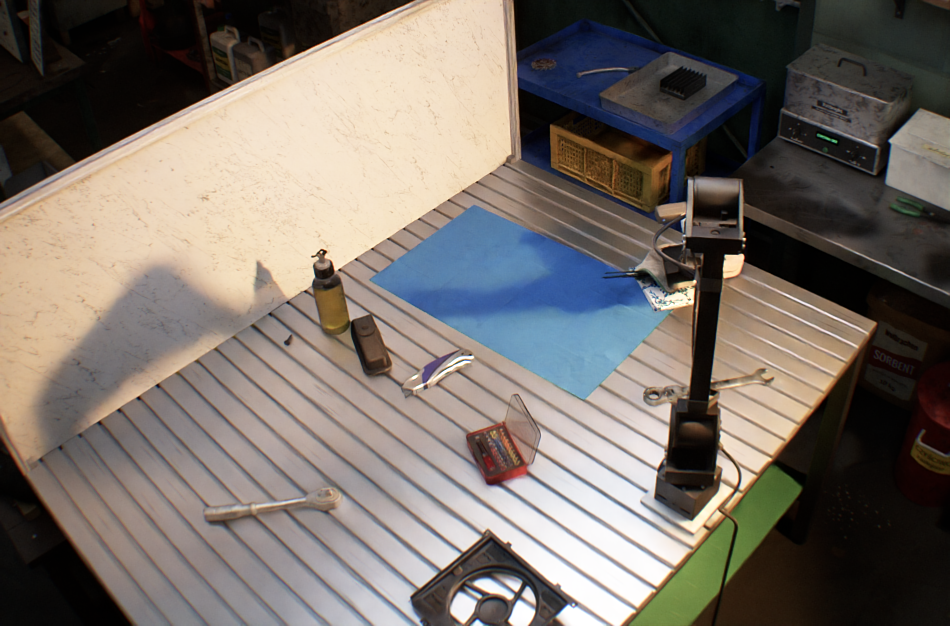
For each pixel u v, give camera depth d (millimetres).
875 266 2092
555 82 2890
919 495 2370
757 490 2238
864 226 2198
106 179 1638
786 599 2194
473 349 1937
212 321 1946
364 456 1708
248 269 1976
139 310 1790
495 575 1475
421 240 2259
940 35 2348
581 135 3111
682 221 1918
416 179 2281
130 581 1475
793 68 2407
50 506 1598
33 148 3849
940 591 2132
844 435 2641
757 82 2785
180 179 1766
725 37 3258
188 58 4675
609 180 2900
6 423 1618
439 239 2258
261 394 1853
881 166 2360
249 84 1791
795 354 1857
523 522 1564
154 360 1859
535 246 2214
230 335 1998
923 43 2398
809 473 2187
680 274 1943
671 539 1510
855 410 2718
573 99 2727
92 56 5229
